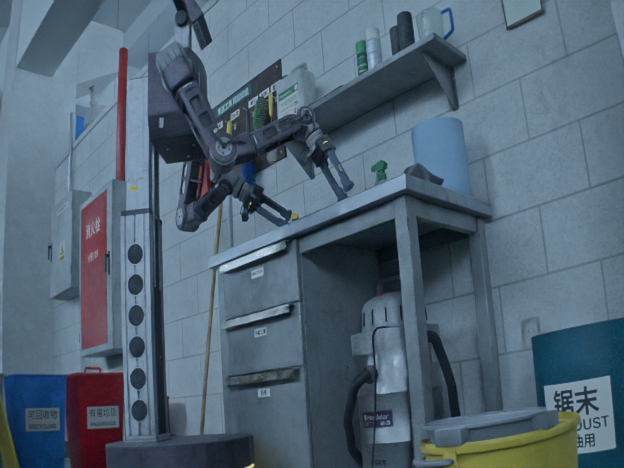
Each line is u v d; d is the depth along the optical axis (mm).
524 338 1948
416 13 2417
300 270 2037
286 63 3026
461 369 2123
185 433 3452
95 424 3023
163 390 1972
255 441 2115
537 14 1999
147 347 1892
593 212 1802
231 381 2194
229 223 2843
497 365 1955
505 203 2049
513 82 2058
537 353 1590
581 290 1811
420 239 2217
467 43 2217
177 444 1671
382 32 2551
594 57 1829
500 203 2064
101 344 3943
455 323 2161
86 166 5013
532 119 1992
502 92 2089
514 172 2031
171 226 3757
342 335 2125
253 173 3090
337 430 2018
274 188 3008
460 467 858
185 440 1841
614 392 1404
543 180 1945
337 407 2039
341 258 2198
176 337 3604
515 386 1955
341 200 1872
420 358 1627
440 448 876
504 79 2086
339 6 2768
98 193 4190
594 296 1776
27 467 2699
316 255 2101
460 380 2121
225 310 2314
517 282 1988
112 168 4562
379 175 2318
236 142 1861
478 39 2181
